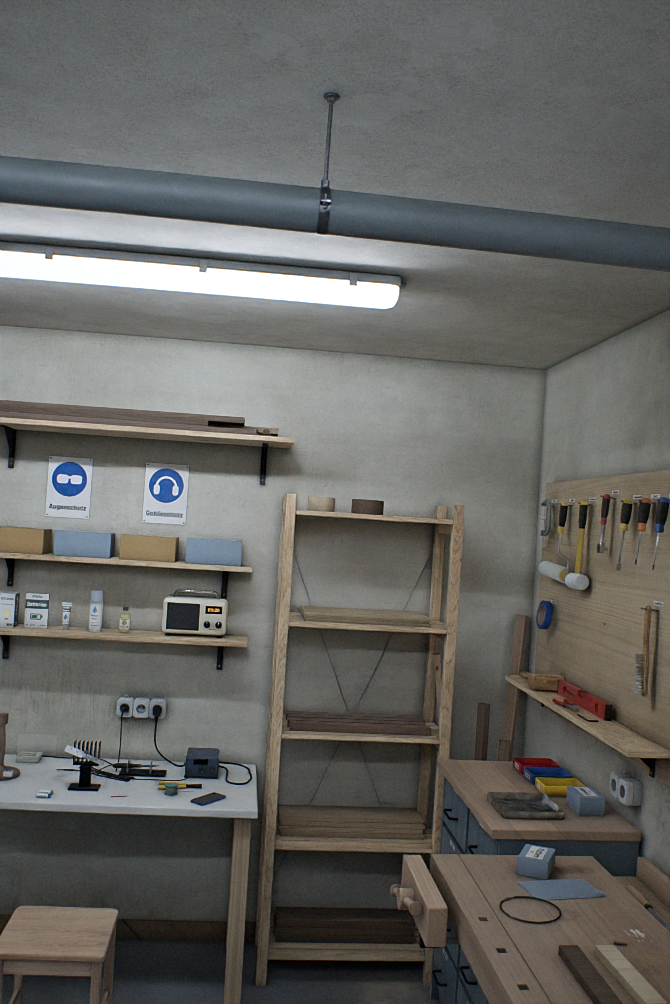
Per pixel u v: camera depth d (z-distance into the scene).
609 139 1.600
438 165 1.772
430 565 3.847
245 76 1.456
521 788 3.069
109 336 3.721
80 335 3.708
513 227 1.499
